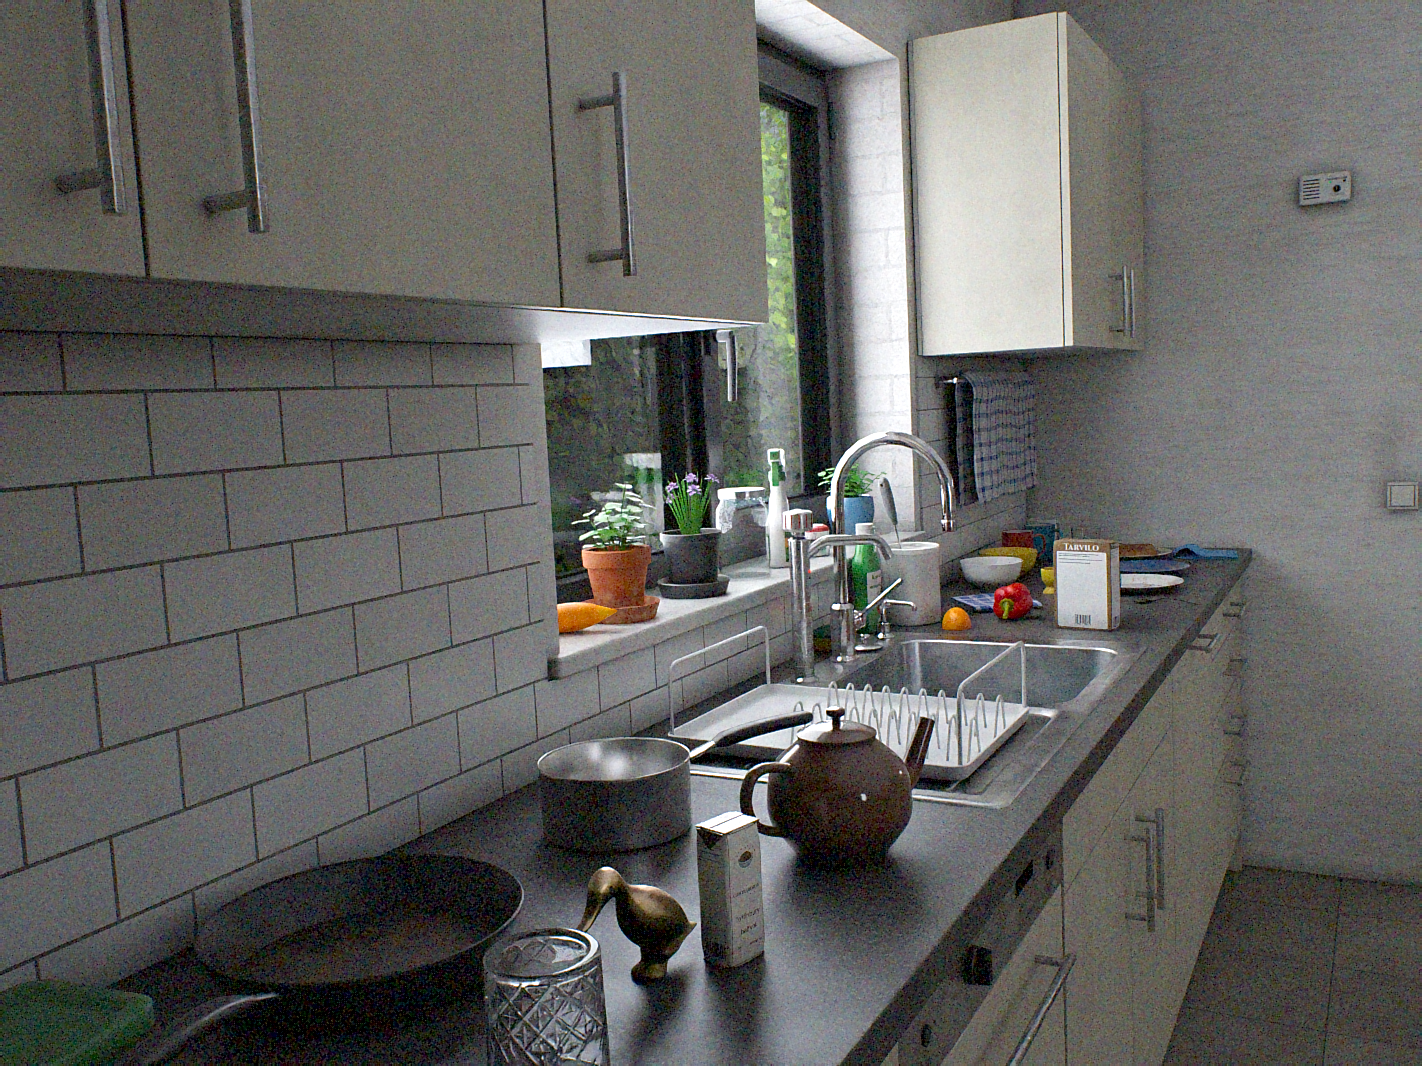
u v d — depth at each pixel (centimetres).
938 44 276.7
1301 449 335.9
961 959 122.8
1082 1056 170.4
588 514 188.2
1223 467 345.7
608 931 112.3
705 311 126.0
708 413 231.9
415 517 139.1
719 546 207.9
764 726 144.2
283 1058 92.7
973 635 237.2
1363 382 327.1
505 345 153.1
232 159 74.6
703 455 232.4
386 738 135.3
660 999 98.9
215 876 115.7
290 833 123.6
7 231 62.6
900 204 279.5
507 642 153.7
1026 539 322.1
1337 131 323.5
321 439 126.9
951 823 135.8
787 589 221.6
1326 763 341.7
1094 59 288.1
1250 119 332.8
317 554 126.5
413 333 125.0
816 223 278.9
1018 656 228.1
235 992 96.5
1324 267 328.4
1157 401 352.0
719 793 150.3
